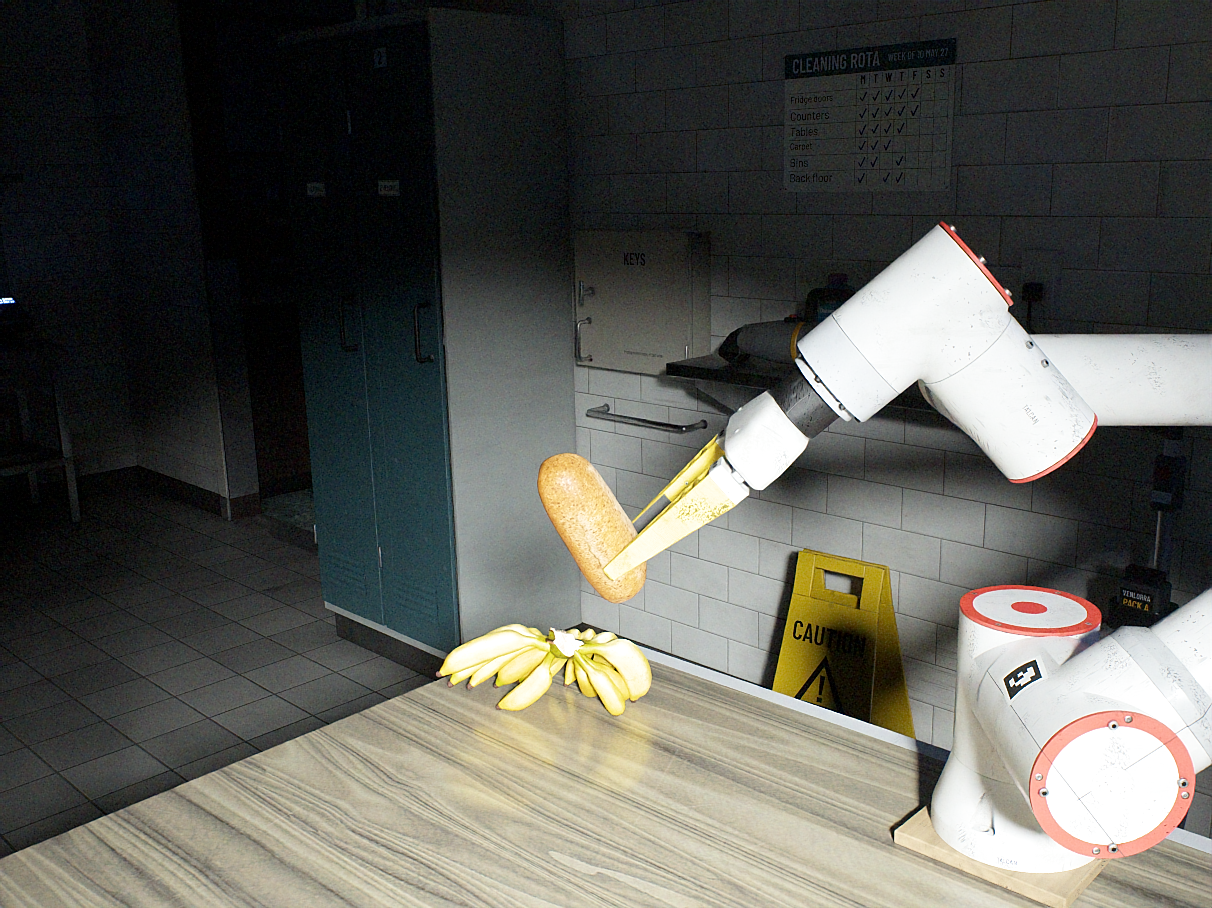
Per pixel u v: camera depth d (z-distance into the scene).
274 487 5.373
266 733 3.071
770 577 2.959
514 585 3.280
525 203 3.102
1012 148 2.318
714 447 0.954
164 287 5.063
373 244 3.109
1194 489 2.192
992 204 2.368
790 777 1.196
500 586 3.243
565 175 3.188
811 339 0.871
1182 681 0.839
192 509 5.197
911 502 2.628
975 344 0.833
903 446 2.617
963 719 1.035
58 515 5.157
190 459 5.191
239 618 3.885
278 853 1.084
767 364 2.614
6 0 4.913
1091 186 2.224
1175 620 0.876
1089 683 0.868
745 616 3.042
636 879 1.030
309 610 3.941
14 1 4.935
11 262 5.079
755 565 2.986
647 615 3.302
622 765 1.229
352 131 3.083
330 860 1.071
